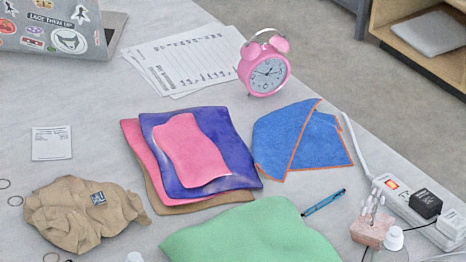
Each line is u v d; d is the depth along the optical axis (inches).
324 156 76.84
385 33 152.74
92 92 82.43
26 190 71.89
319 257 64.43
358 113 142.17
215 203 71.48
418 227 69.56
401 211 71.13
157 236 68.65
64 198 68.04
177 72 85.40
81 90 82.58
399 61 154.17
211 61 87.11
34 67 85.03
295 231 65.73
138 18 92.65
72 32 82.97
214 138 75.18
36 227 68.11
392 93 146.81
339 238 69.44
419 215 69.90
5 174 73.23
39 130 77.66
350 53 155.35
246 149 75.41
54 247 67.24
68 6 79.76
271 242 65.07
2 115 79.17
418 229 70.22
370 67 152.33
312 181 74.41
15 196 71.29
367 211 66.86
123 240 68.15
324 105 82.63
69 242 65.79
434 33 152.11
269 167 75.15
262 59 80.03
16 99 81.05
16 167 73.96
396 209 71.52
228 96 82.98
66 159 75.04
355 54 155.18
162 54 87.62
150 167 72.94
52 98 81.43
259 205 68.35
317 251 64.74
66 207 67.37
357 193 73.54
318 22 162.69
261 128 78.41
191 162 72.06
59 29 82.83
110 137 77.55
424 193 70.06
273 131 78.66
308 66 151.65
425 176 75.61
